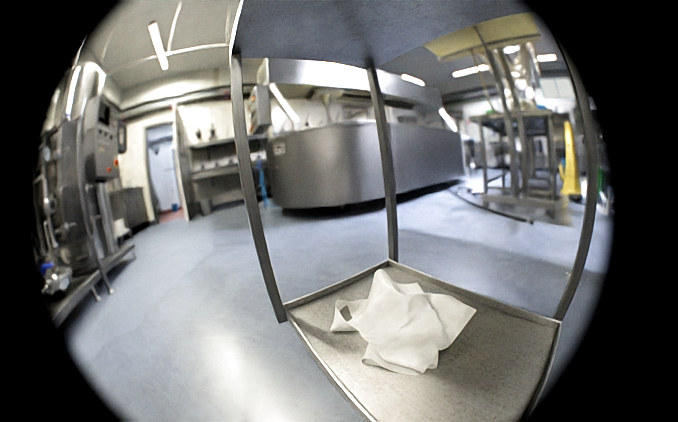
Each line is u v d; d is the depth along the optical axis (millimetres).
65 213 454
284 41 327
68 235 466
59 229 411
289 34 304
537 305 345
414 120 6335
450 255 867
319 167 1806
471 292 367
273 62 1815
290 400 322
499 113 1162
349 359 302
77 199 592
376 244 1188
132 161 2988
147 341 450
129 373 271
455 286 410
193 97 3408
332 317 432
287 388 359
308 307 482
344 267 974
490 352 209
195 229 2361
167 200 5942
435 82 5833
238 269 1087
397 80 2692
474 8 156
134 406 163
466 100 5141
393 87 2659
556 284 358
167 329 545
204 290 861
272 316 662
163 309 673
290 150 1875
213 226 2387
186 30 1903
